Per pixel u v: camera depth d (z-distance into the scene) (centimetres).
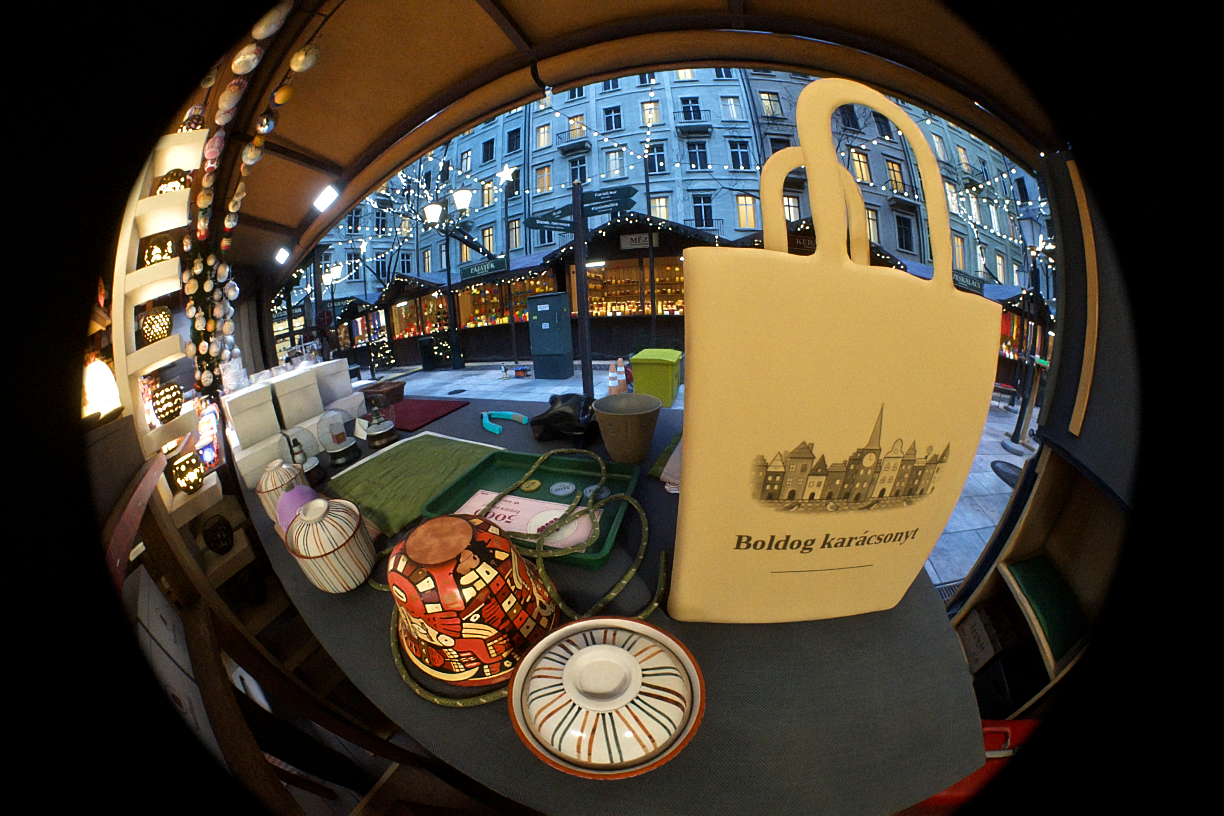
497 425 51.4
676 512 29.5
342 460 38.5
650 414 36.3
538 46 44.3
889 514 11.5
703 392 12.1
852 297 9.2
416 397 80.2
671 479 34.2
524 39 40.6
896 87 24.2
